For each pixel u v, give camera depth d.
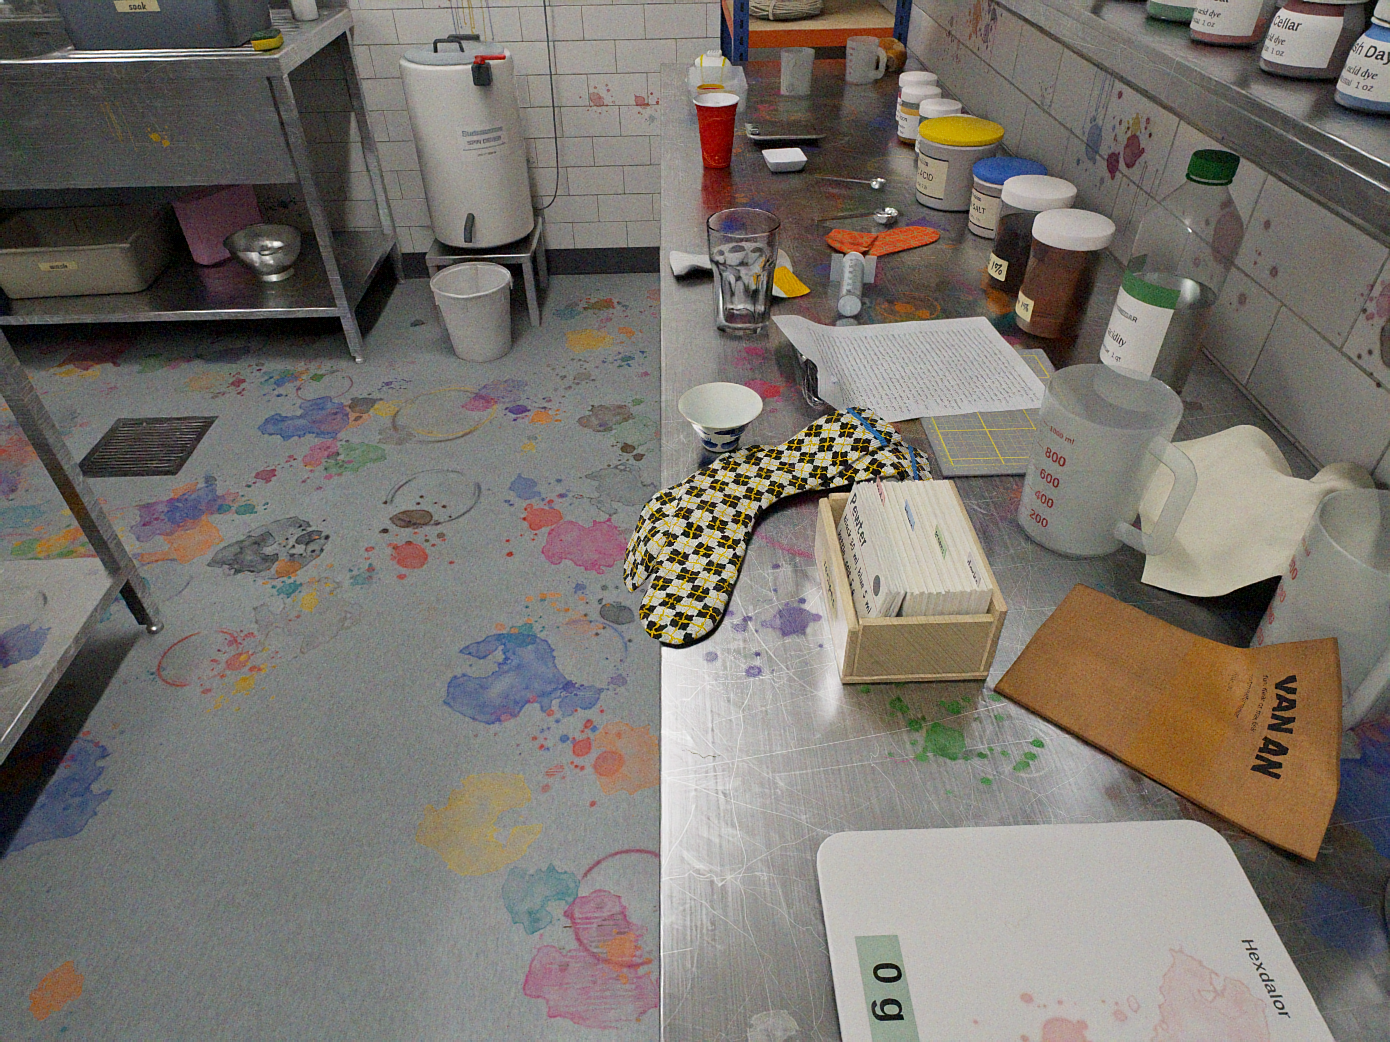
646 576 0.771
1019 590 0.728
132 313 2.719
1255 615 0.702
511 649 1.888
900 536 0.658
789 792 0.583
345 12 2.743
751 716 0.632
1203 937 0.486
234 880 1.491
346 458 2.446
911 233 1.314
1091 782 0.586
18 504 2.304
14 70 2.263
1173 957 0.478
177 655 1.887
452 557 2.121
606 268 3.362
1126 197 1.203
